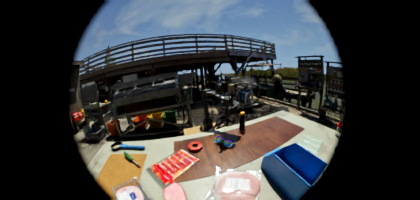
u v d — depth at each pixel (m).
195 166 0.462
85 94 1.779
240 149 0.557
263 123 0.818
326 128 0.473
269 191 0.260
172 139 0.720
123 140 1.972
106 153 0.466
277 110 3.154
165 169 0.433
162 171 0.418
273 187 0.272
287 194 0.201
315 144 0.393
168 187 0.320
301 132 0.566
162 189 0.318
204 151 0.576
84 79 3.558
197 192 0.315
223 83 4.630
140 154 0.531
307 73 2.307
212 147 0.608
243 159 0.475
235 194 0.274
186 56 5.137
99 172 0.283
